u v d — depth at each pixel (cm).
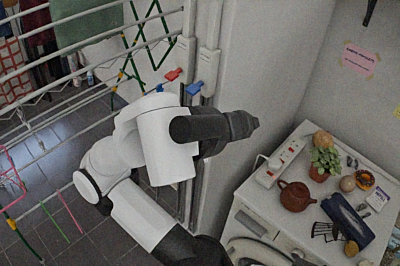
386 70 95.6
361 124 115.3
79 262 163.0
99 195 53.0
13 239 163.8
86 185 51.1
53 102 266.8
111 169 48.2
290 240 92.3
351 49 102.0
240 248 111.9
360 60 101.6
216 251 56.0
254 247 106.0
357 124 116.8
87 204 194.2
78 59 305.1
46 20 126.9
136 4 181.3
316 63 117.0
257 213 95.9
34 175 204.1
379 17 87.2
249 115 52.4
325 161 98.3
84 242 173.5
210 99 67.0
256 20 58.8
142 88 186.0
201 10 55.9
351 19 95.6
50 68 181.1
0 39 258.8
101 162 48.0
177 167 36.1
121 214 54.2
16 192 190.3
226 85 64.7
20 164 209.1
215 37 55.7
